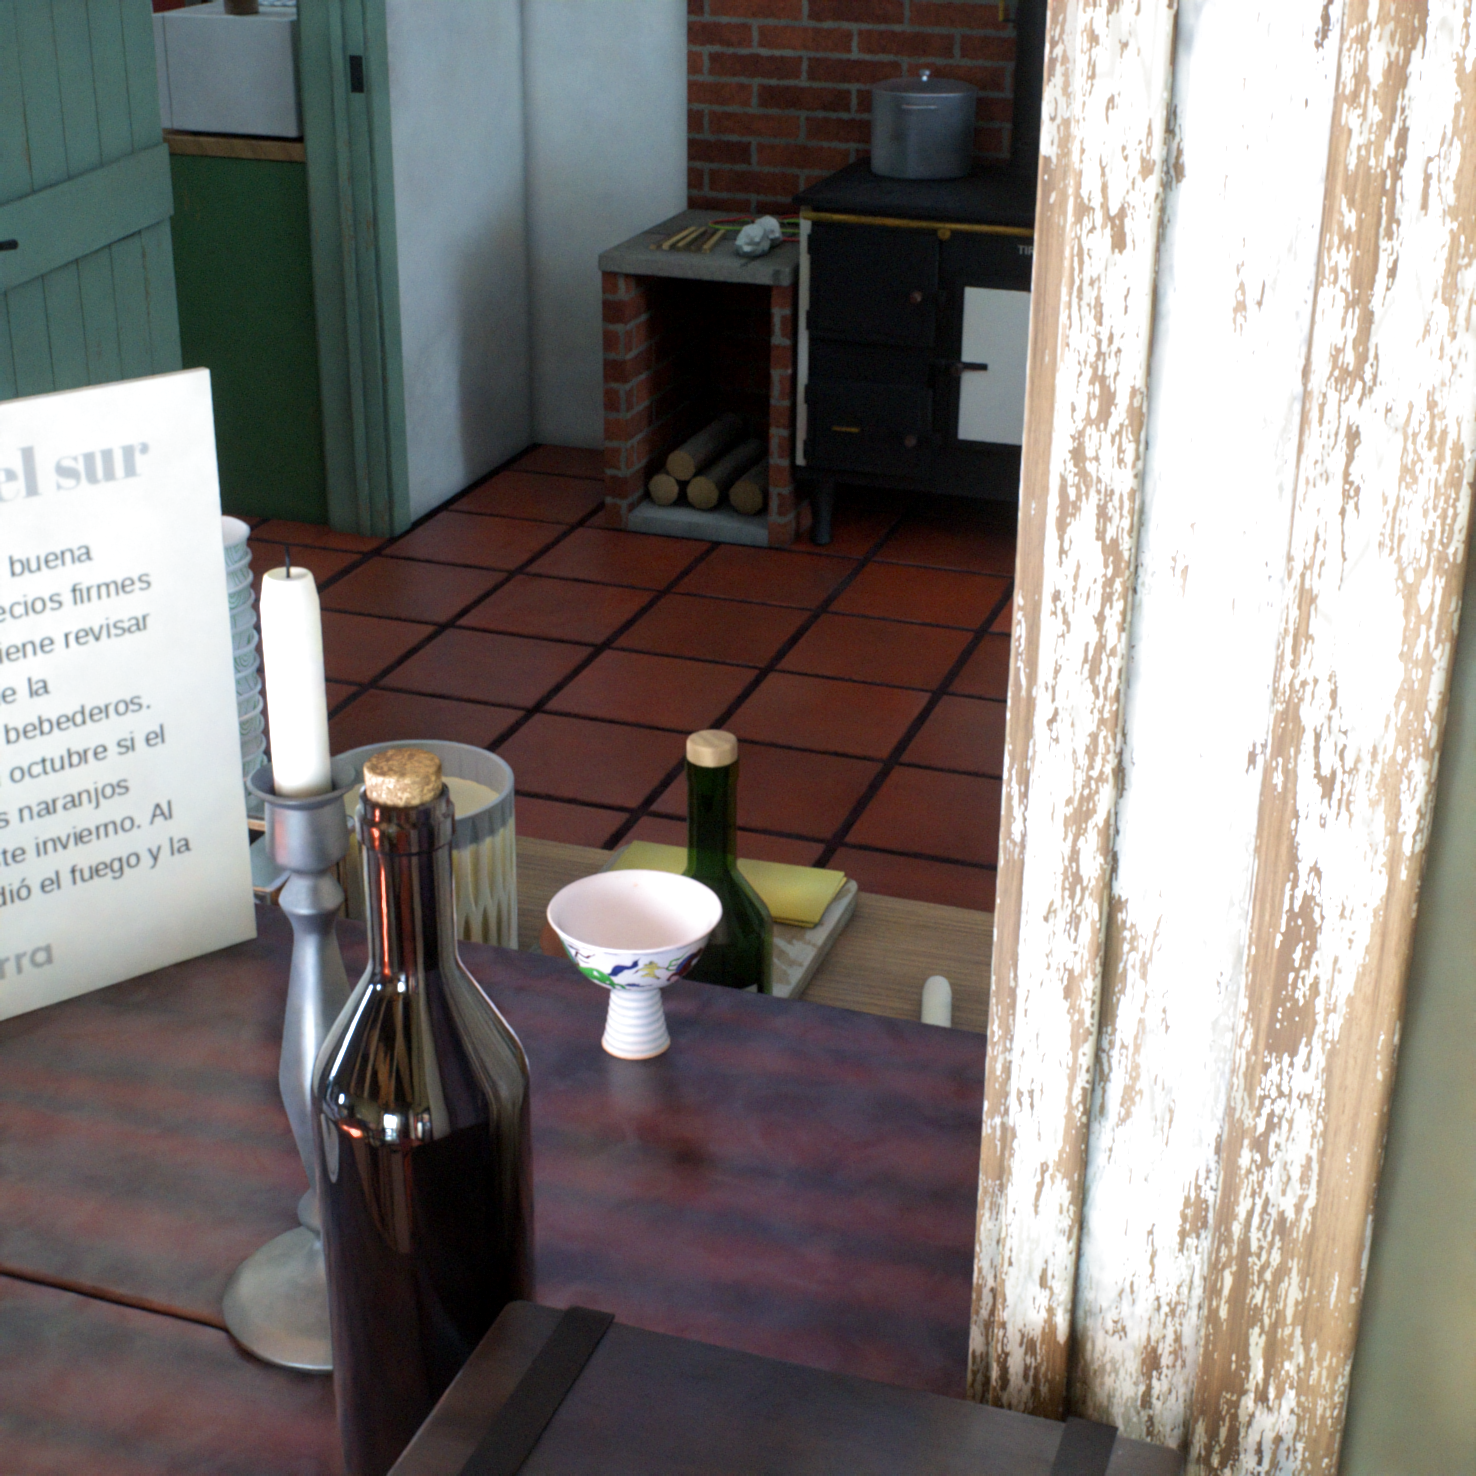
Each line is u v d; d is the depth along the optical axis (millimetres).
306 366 5354
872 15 5406
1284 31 602
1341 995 688
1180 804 695
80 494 1101
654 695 4549
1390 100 589
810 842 3952
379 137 5078
